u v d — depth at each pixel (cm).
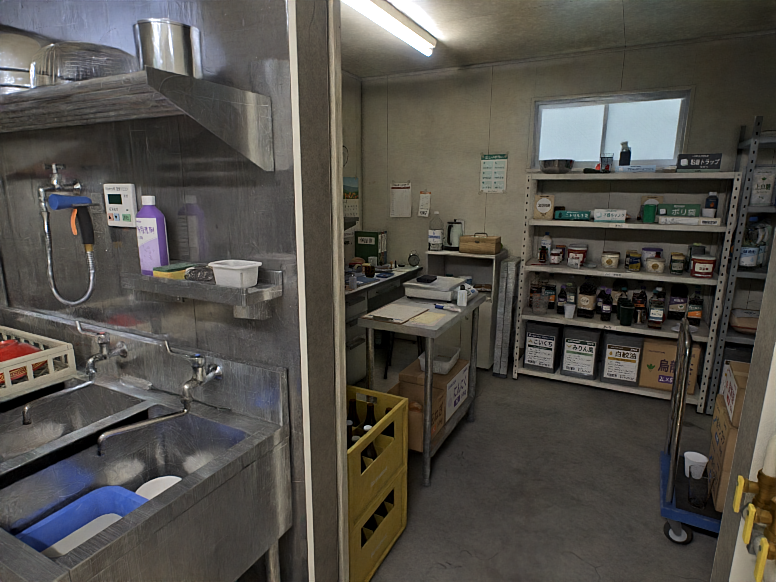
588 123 345.2
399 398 185.1
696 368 301.2
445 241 374.6
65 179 149.2
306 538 129.4
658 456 251.5
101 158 138.9
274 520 121.9
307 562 131.1
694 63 303.2
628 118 330.7
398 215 418.6
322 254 118.2
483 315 356.7
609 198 340.7
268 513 119.3
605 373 323.6
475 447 259.5
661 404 312.4
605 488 224.4
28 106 107.0
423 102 390.8
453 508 210.0
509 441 265.8
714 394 293.3
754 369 81.5
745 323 284.3
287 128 106.4
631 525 199.8
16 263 173.2
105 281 149.7
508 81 357.2
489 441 265.8
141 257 124.8
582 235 353.8
